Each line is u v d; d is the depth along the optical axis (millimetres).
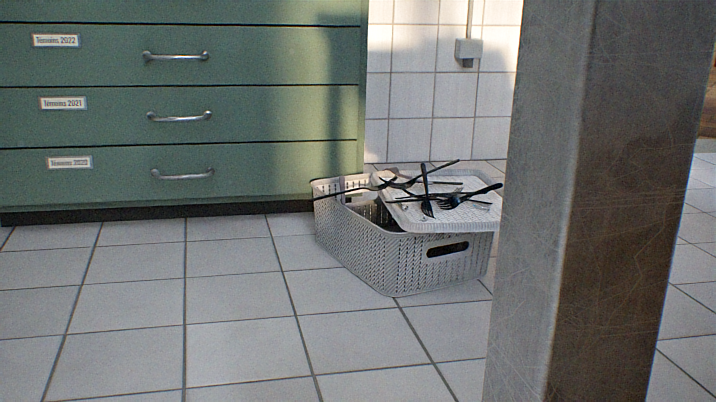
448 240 1351
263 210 1775
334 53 1626
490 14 2203
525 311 214
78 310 1262
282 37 1587
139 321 1230
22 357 1107
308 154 1691
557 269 196
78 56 1502
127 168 1604
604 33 175
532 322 210
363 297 1345
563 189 189
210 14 1535
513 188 218
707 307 1350
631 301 205
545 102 196
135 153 1597
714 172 2298
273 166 1681
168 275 1414
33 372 1068
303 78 1628
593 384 212
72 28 1482
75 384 1040
